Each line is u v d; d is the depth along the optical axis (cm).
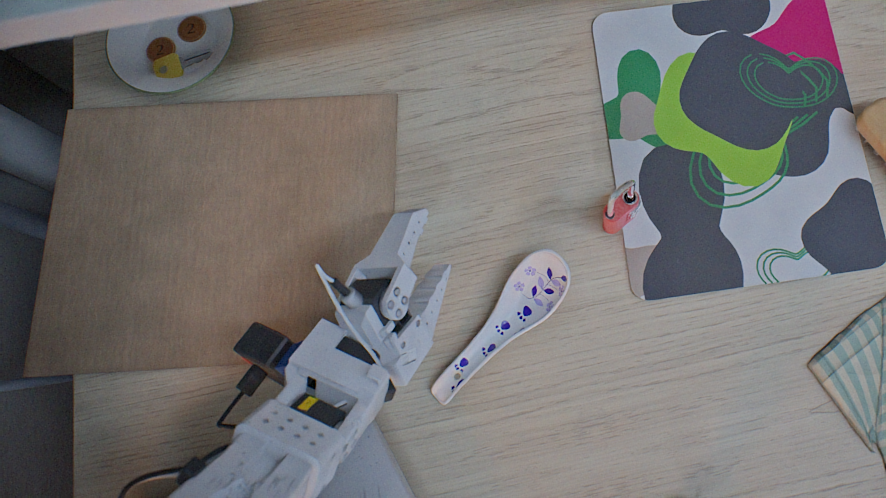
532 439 65.7
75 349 67.1
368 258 60.0
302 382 53.2
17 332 81.2
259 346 58.5
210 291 68.7
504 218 71.5
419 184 72.4
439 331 68.3
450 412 66.2
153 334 67.5
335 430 50.1
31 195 87.6
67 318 67.9
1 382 64.4
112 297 68.5
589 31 77.6
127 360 66.8
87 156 72.5
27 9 32.4
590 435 65.8
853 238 71.0
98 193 71.4
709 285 69.5
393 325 57.3
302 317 68.1
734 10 78.1
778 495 64.5
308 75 75.7
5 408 77.5
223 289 68.8
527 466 65.0
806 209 71.8
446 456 65.2
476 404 66.5
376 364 56.0
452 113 74.7
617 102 74.9
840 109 75.0
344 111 74.1
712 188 72.3
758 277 69.8
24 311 82.8
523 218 71.6
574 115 74.8
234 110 74.0
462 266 70.1
